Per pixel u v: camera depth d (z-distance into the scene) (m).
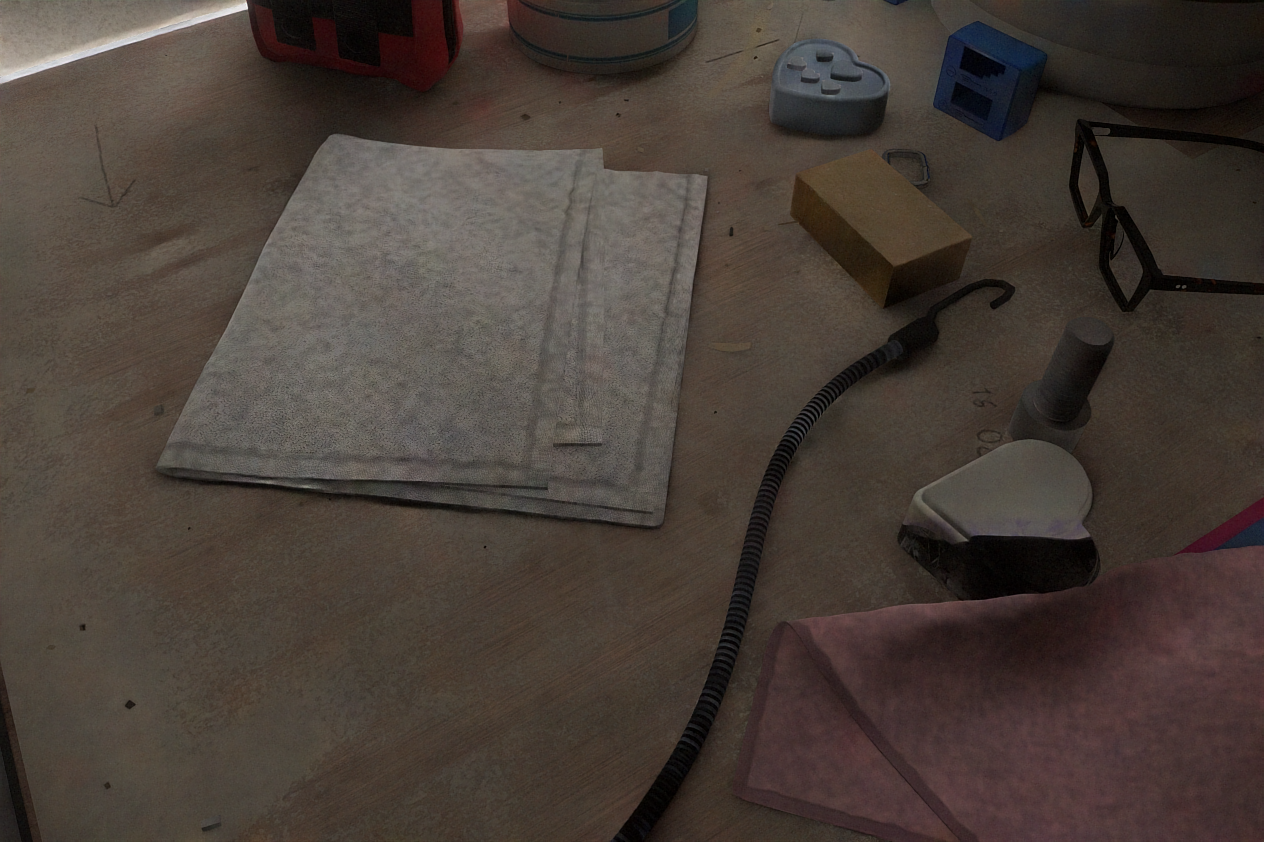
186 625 0.381
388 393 0.447
